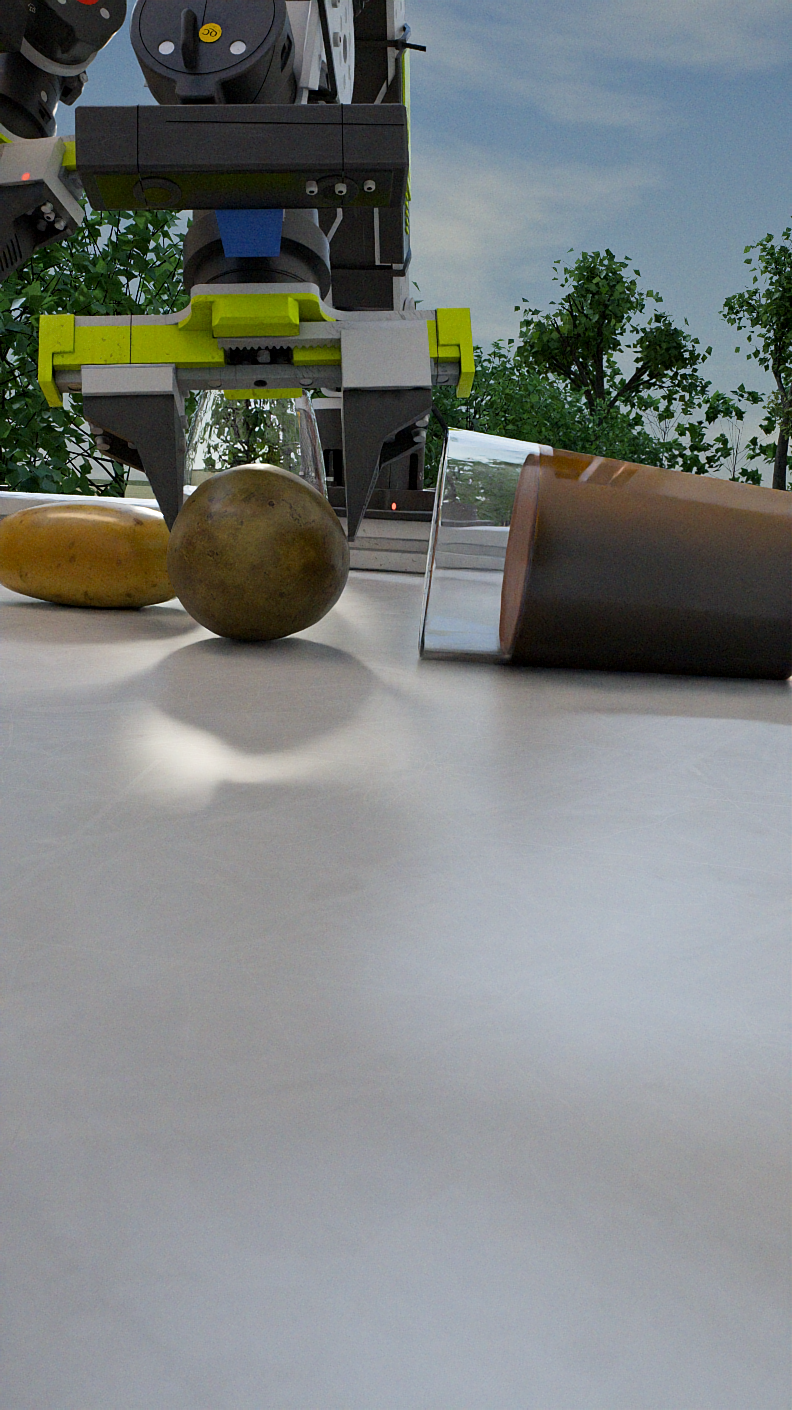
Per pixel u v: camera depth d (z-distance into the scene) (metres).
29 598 0.570
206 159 0.413
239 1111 0.119
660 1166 0.113
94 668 0.379
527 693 0.369
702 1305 0.094
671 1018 0.145
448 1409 0.082
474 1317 0.091
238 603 0.420
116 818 0.217
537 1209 0.105
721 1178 0.111
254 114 0.416
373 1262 0.097
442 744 0.291
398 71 0.725
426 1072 0.129
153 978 0.149
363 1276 0.095
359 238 0.804
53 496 1.014
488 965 0.158
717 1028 0.143
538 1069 0.130
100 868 0.190
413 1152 0.113
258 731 0.297
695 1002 0.150
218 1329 0.089
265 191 0.429
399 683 0.377
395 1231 0.101
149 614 0.529
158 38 0.429
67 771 0.249
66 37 0.668
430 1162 0.112
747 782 0.267
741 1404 0.084
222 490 0.426
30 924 0.165
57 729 0.288
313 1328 0.089
